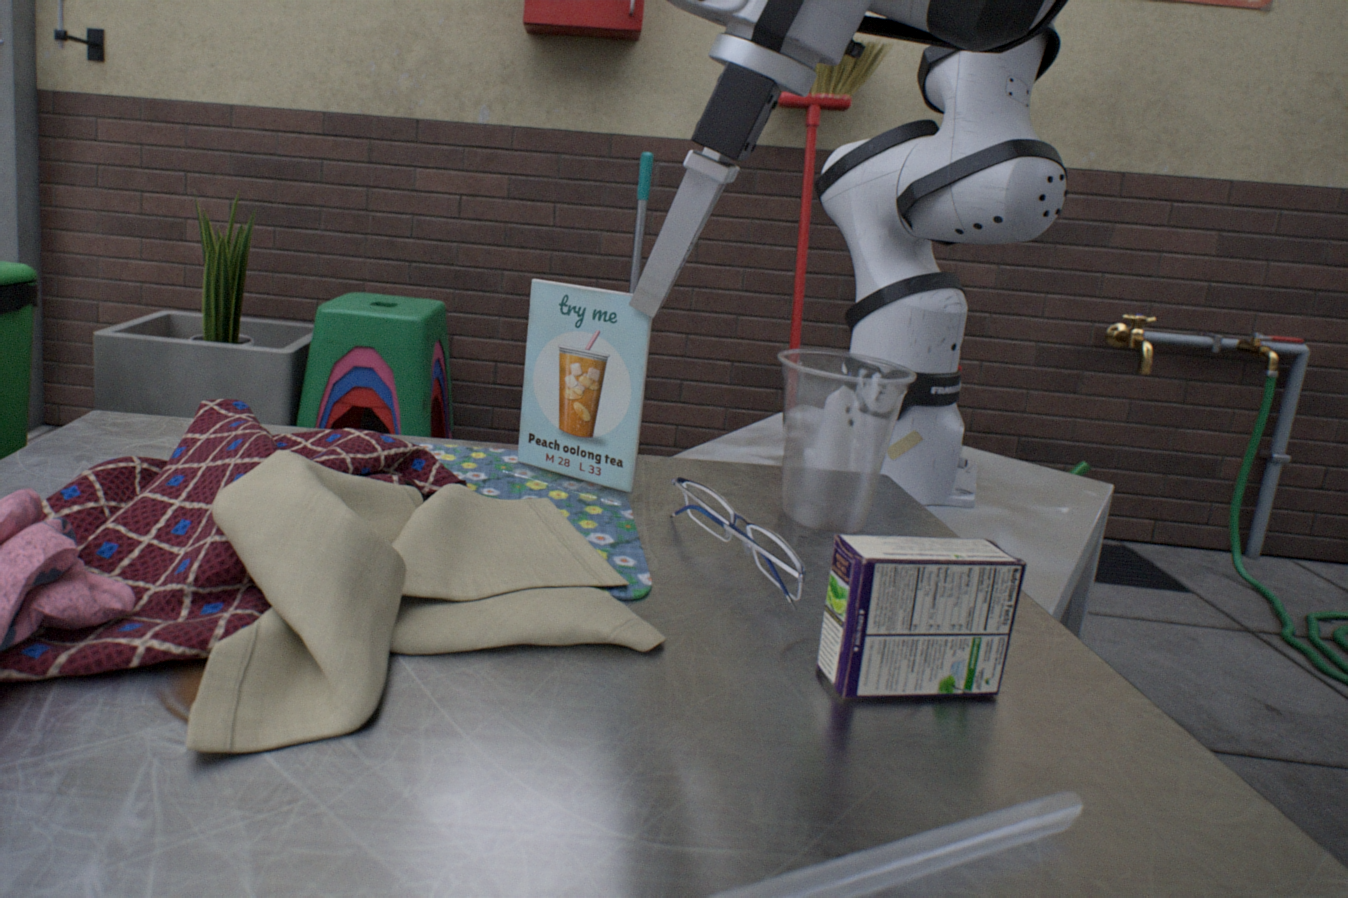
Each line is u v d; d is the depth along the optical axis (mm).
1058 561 723
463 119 1934
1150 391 1900
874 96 1848
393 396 1700
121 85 1990
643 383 573
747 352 1965
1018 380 1922
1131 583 1724
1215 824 318
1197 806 327
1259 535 1897
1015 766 342
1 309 1455
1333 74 1763
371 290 2019
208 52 1960
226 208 2017
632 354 574
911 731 359
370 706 335
